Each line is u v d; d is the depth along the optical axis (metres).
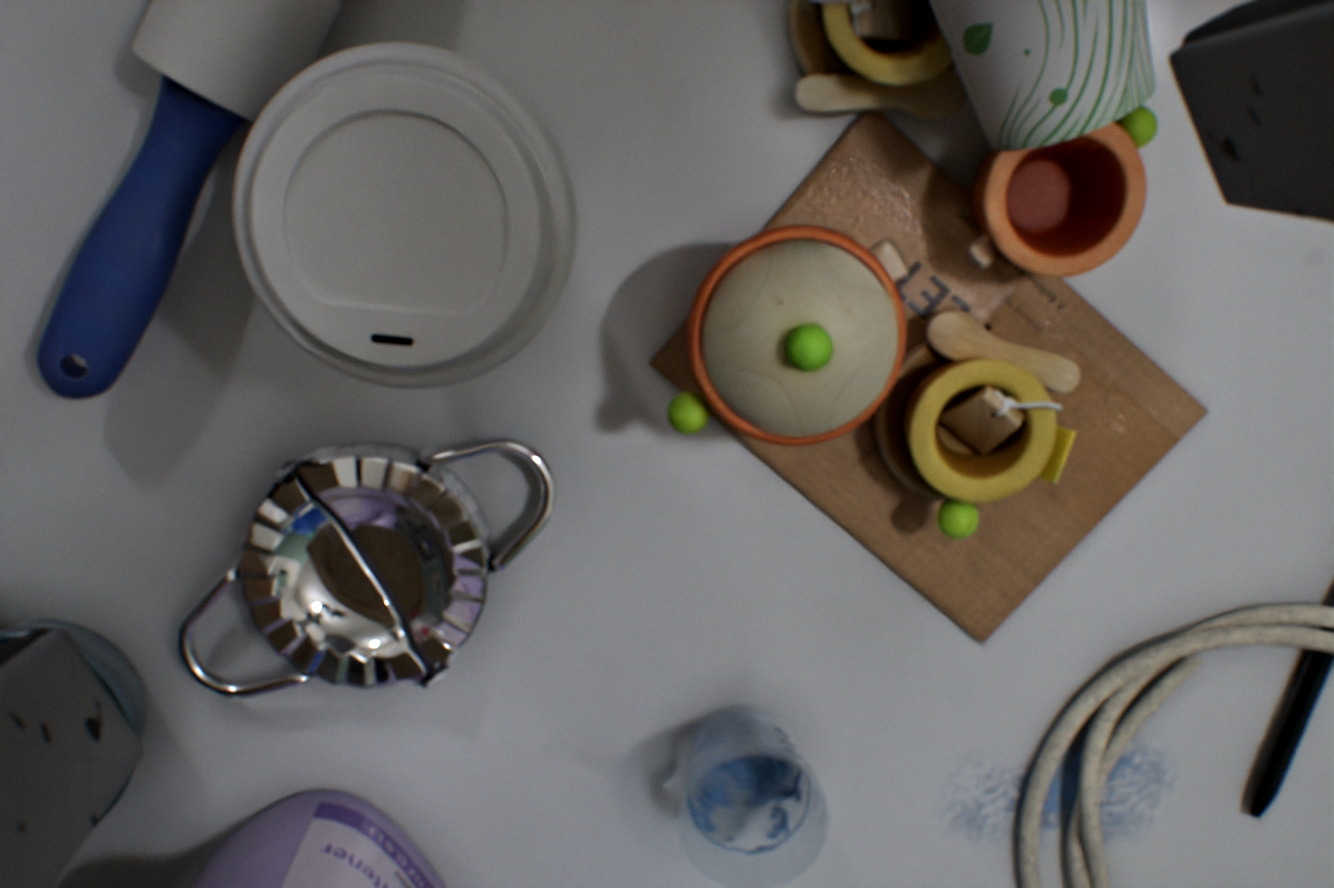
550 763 0.564
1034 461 0.498
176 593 0.541
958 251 0.516
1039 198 0.505
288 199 0.363
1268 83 0.066
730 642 0.554
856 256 0.448
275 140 0.358
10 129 0.499
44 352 0.483
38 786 0.072
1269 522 0.549
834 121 0.507
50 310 0.514
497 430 0.530
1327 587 0.557
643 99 0.503
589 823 0.571
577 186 0.509
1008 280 0.519
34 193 0.504
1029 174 0.503
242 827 0.560
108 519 0.533
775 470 0.538
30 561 0.536
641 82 0.501
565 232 0.376
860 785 0.571
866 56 0.465
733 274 0.446
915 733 0.566
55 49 0.493
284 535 0.517
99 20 0.491
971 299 0.520
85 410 0.523
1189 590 0.555
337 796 0.555
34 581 0.538
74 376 0.489
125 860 0.567
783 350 0.437
